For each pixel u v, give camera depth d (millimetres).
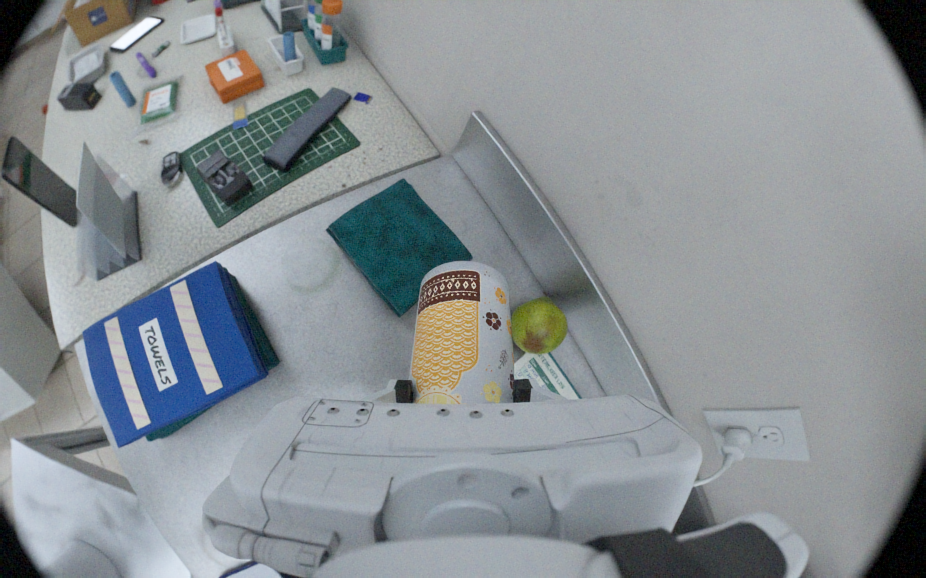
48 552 155
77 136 313
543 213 388
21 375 490
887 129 74
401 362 377
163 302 239
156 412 211
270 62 476
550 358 436
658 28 174
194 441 273
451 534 90
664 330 328
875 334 121
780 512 236
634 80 219
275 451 105
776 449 229
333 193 449
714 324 266
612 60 224
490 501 90
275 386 324
